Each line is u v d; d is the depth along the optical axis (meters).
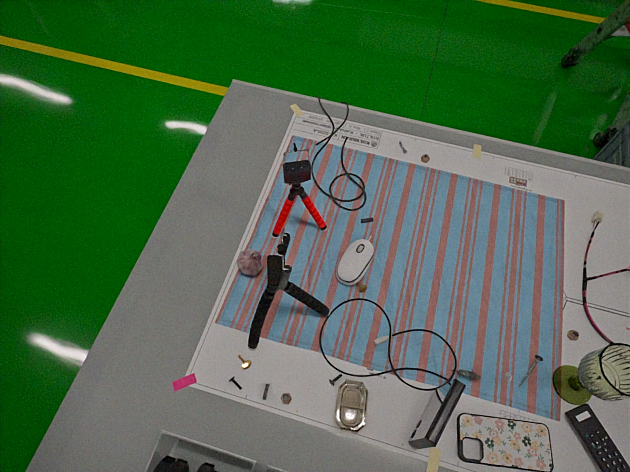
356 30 2.705
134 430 0.785
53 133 2.284
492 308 0.901
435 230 0.986
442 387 0.769
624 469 0.748
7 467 1.562
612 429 0.797
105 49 2.590
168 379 0.827
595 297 0.917
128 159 2.212
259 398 0.813
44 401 1.667
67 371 1.721
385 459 0.769
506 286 0.925
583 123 2.372
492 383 0.831
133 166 2.192
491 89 2.483
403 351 0.857
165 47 2.606
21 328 1.798
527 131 2.340
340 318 0.886
